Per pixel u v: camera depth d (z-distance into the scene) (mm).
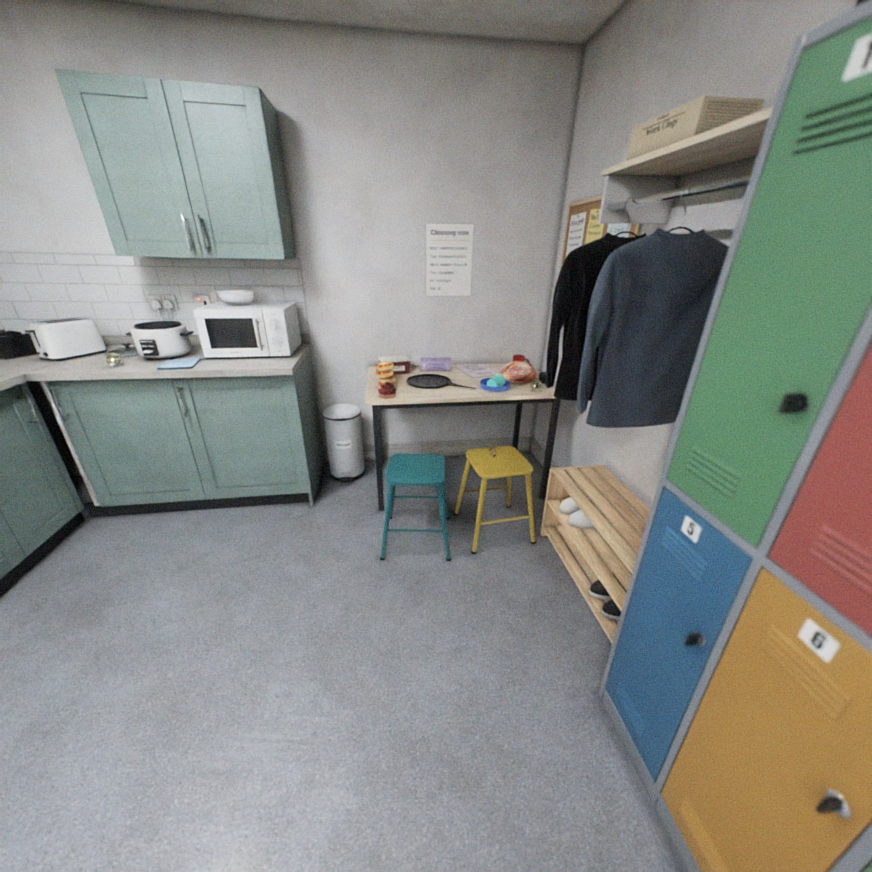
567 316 1545
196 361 2128
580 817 1146
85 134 1816
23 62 1930
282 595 1849
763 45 1206
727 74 1324
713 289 1279
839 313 632
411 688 1464
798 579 714
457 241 2486
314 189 2277
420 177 2320
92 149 1840
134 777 1228
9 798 1190
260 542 2180
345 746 1296
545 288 2684
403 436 3011
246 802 1171
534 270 2625
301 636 1655
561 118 2294
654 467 1745
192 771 1239
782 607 746
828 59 640
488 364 2812
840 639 656
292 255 2306
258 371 2056
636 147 1384
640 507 1764
